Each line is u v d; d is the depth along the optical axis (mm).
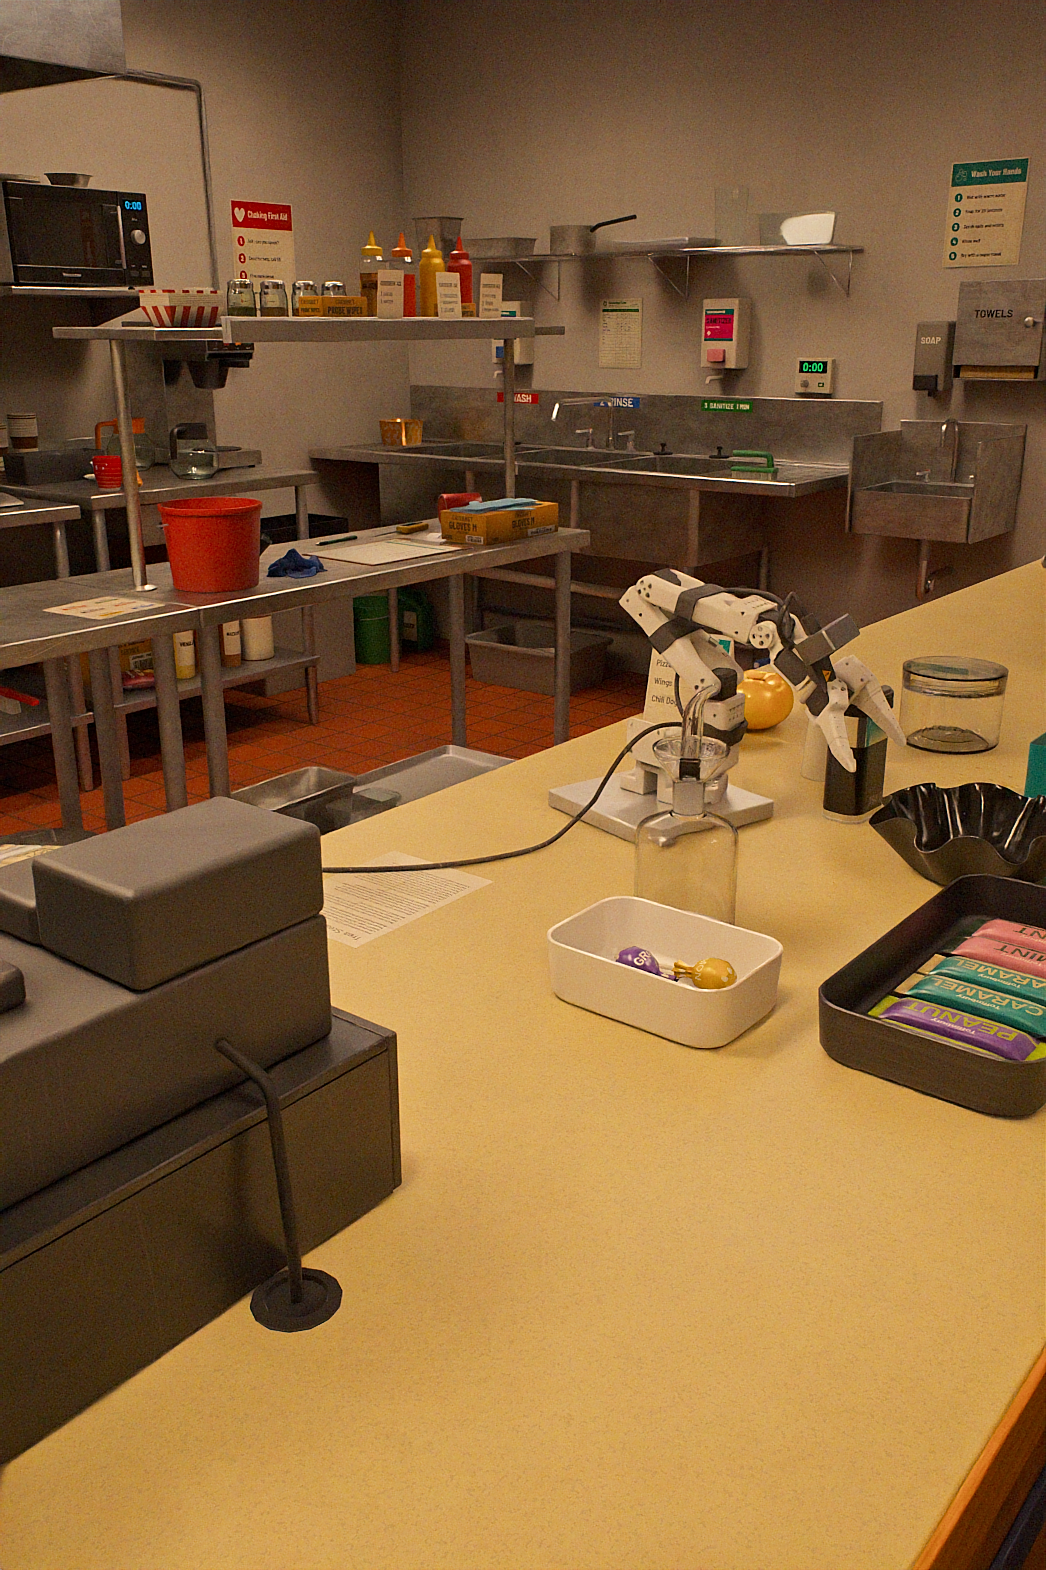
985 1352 689
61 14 3531
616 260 5302
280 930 733
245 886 701
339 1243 769
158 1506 602
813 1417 648
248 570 2670
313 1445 633
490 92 5466
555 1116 889
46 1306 623
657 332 5270
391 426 5833
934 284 4585
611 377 5447
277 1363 682
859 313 4765
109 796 2921
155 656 2517
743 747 1653
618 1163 840
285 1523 593
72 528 4476
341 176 5575
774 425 5041
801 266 4852
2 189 4078
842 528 5001
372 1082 773
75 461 4443
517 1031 995
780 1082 928
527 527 3299
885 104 4541
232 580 2649
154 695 4435
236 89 5110
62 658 2759
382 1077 779
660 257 5183
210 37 4984
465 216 5689
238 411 5395
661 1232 777
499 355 5606
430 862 1304
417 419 5921
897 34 4466
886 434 4659
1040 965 1054
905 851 1258
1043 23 4201
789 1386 667
